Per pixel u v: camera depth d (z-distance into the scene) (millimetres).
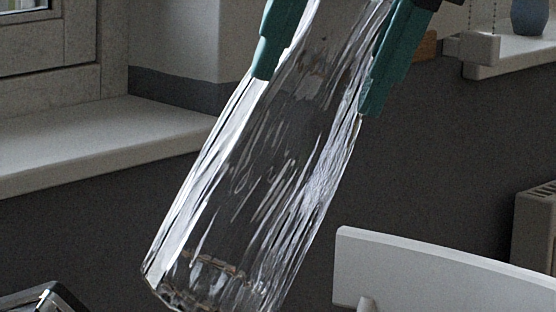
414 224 2226
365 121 2078
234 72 1851
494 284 1338
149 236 1799
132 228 1774
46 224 1669
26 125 1765
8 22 1777
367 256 1406
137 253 1790
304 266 2044
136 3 1898
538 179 2475
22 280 1660
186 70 1864
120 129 1766
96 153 1665
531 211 2351
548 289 1301
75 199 1694
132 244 1780
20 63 1798
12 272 1646
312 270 2060
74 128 1762
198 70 1850
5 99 1787
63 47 1844
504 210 2414
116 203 1745
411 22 750
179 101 1881
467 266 1352
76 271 1720
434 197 2251
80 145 1692
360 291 1418
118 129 1766
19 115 1809
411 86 2143
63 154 1653
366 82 787
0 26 1771
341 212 2081
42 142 1698
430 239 2267
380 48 763
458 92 2238
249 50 1863
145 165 1768
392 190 2163
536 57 2327
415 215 2223
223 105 1849
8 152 1653
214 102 1843
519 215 2367
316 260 2062
